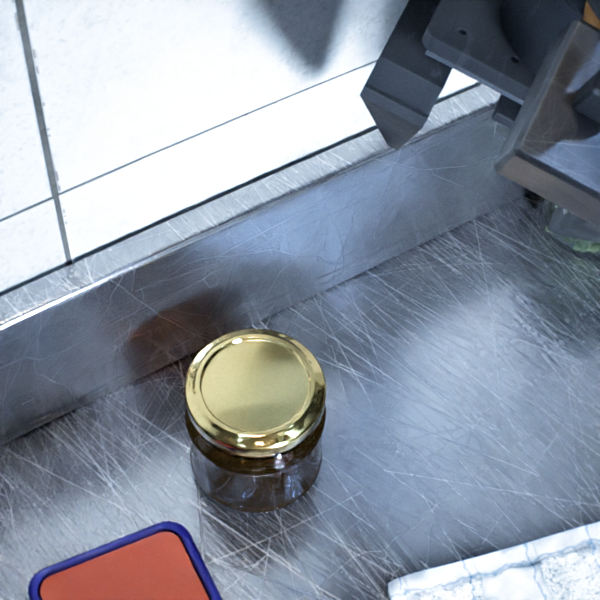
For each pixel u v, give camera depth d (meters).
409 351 0.706
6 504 0.648
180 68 0.555
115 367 0.667
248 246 0.649
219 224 0.626
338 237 0.689
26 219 0.575
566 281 0.734
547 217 0.754
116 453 0.667
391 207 0.694
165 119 0.575
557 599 0.622
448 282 0.732
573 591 0.625
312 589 0.628
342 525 0.647
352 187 0.659
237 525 0.646
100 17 0.507
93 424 0.676
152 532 0.611
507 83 0.432
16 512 0.646
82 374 0.656
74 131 0.549
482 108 0.672
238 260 0.654
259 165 0.639
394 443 0.674
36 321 0.601
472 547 0.642
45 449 0.667
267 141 0.628
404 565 0.636
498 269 0.738
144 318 0.648
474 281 0.732
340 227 0.682
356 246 0.705
